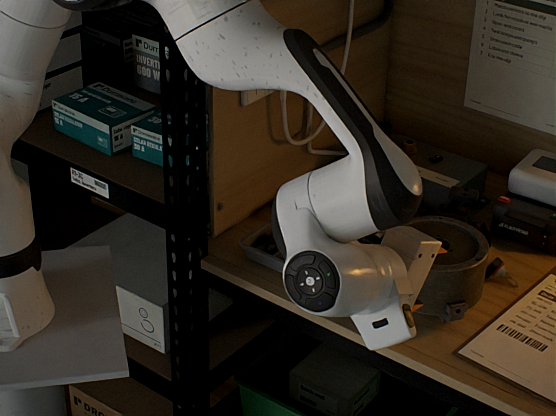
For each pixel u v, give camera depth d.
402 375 1.543
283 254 1.207
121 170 1.845
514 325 1.554
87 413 2.289
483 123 1.964
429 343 1.520
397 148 1.164
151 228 2.200
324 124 1.862
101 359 1.452
